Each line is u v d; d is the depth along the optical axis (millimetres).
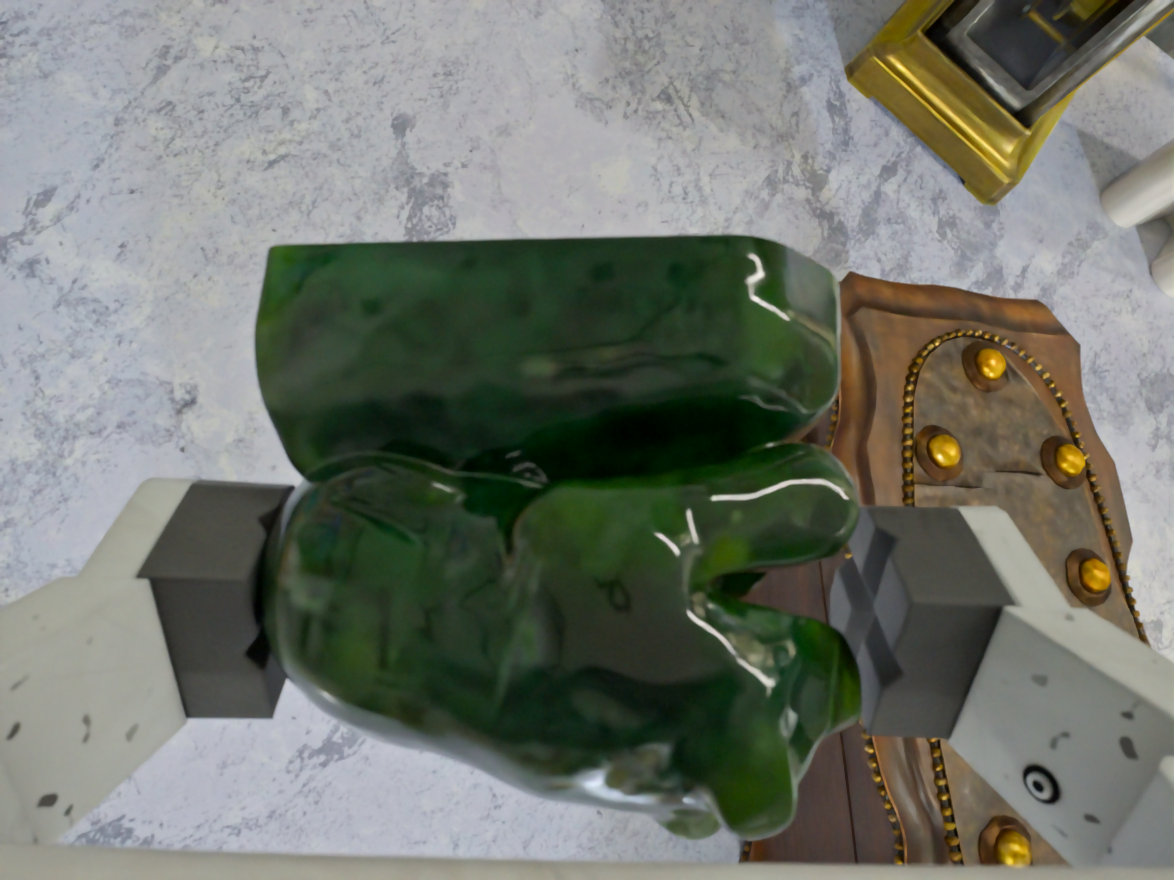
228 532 83
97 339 339
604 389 77
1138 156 589
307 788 314
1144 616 464
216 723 312
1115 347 522
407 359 78
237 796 307
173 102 380
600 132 449
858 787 287
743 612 78
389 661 75
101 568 77
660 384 77
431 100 422
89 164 360
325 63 410
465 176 415
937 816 260
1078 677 74
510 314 78
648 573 73
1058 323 345
